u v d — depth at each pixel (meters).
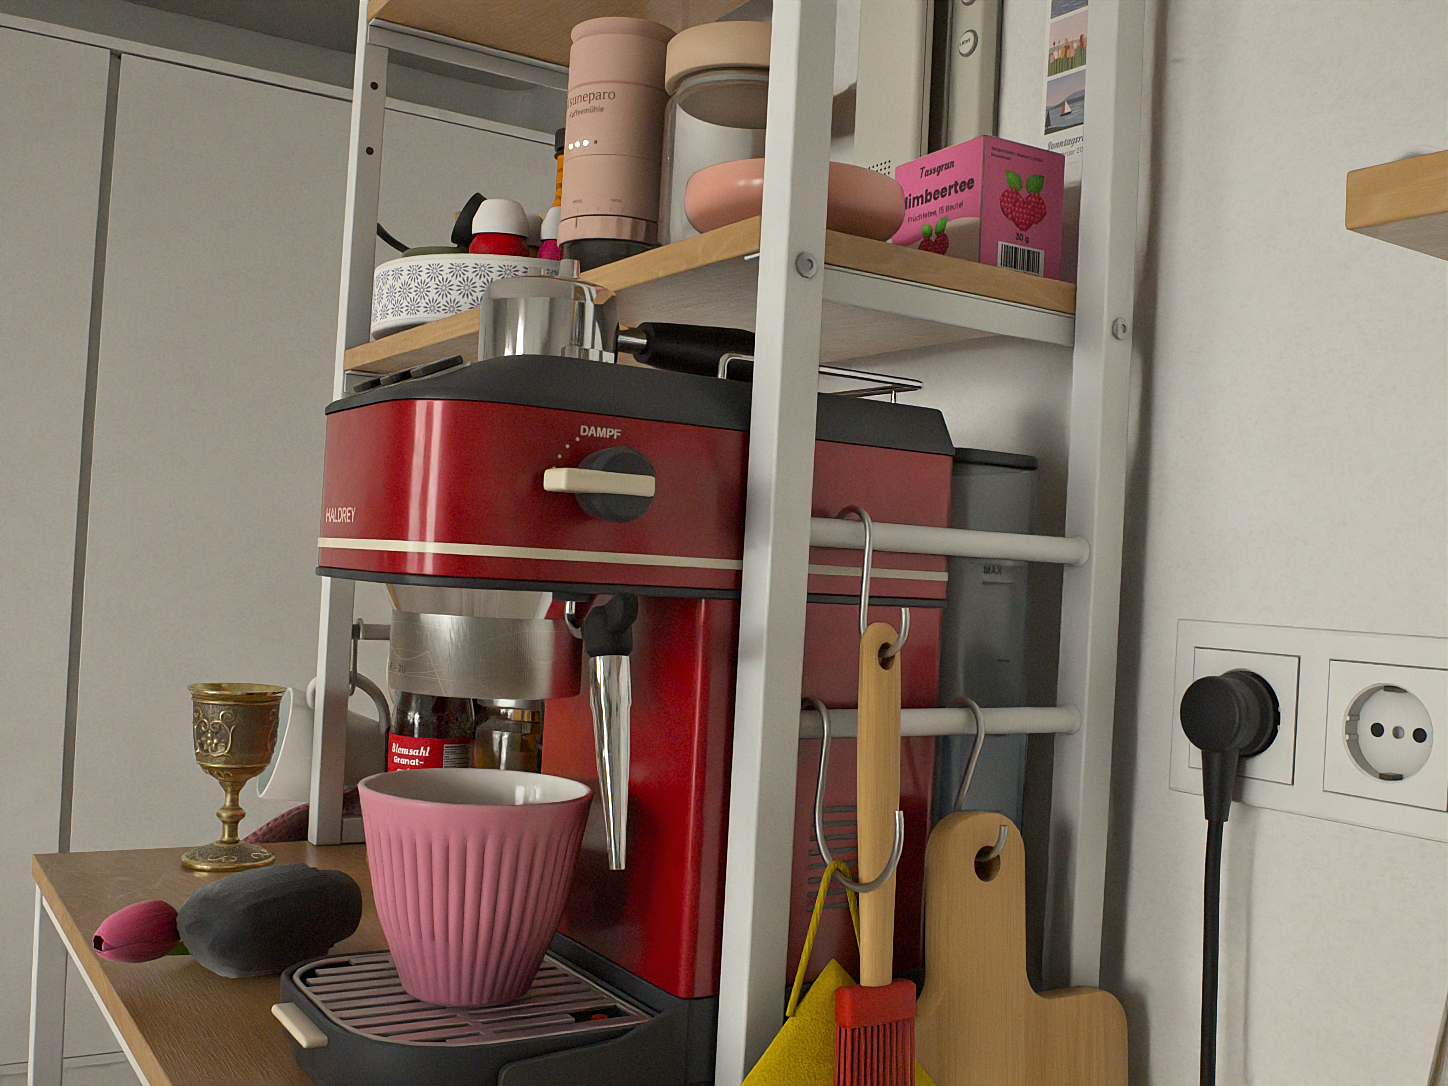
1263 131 0.649
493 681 0.564
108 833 2.666
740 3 0.987
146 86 2.683
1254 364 0.647
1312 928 0.605
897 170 0.740
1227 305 0.662
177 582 2.730
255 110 2.795
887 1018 0.564
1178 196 0.690
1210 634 0.649
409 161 2.969
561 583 0.540
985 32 0.791
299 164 2.845
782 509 0.567
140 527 2.692
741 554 0.584
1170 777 0.663
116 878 0.908
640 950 0.603
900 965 0.634
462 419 0.524
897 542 0.605
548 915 0.582
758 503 0.573
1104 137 0.671
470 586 0.523
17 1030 2.582
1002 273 0.657
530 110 3.740
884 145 0.809
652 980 0.593
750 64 0.823
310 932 0.717
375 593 2.944
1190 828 0.663
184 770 2.741
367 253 1.060
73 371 2.623
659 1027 0.566
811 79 0.572
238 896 0.700
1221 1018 0.641
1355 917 0.588
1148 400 0.699
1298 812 0.605
